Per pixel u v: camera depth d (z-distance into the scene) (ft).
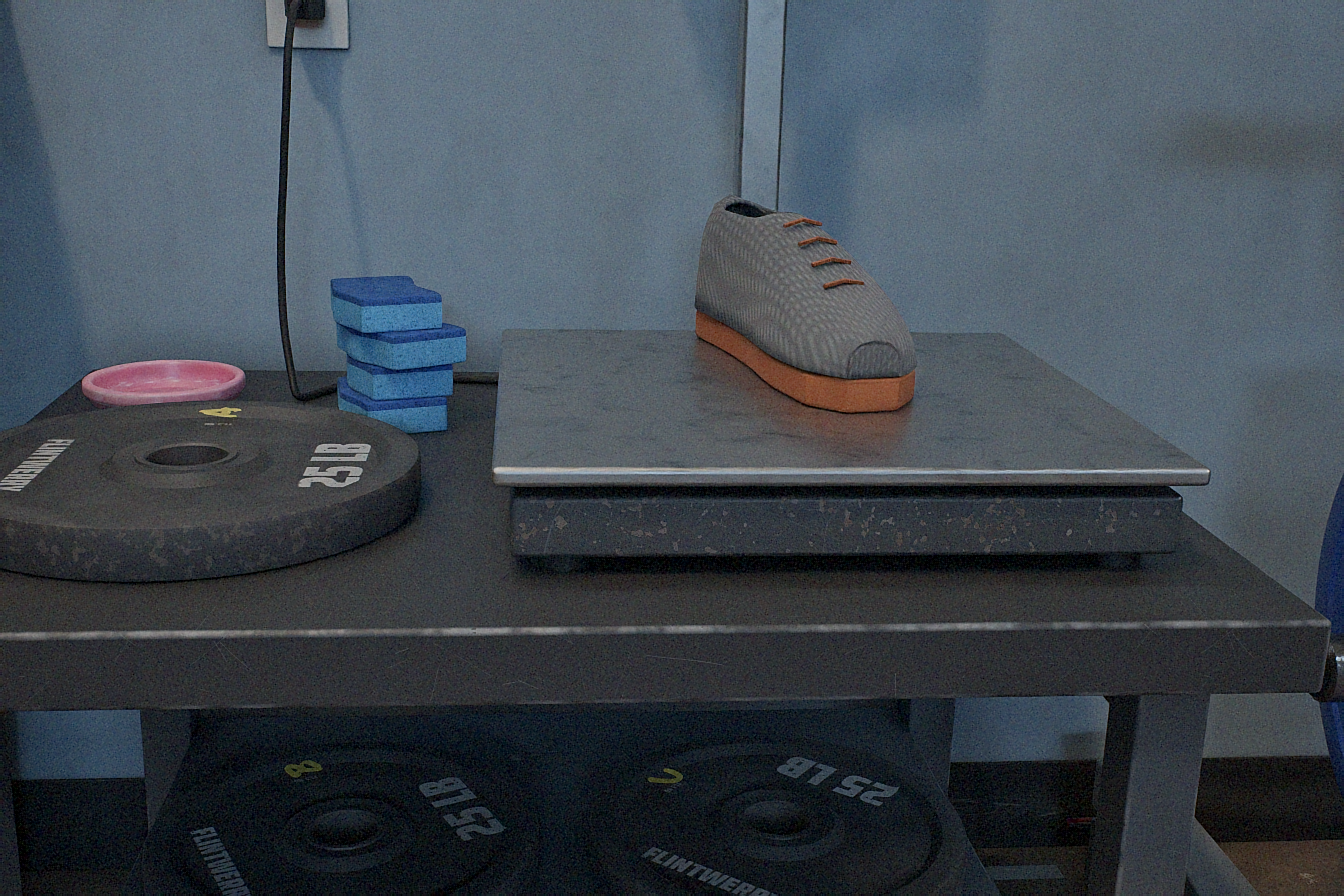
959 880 3.775
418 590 2.801
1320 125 4.687
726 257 3.771
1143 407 4.887
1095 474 2.885
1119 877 3.079
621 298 4.635
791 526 2.893
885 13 4.475
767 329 3.446
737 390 3.419
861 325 3.253
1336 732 4.201
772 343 3.403
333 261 4.525
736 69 4.480
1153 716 2.983
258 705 2.632
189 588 2.780
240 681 2.615
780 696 2.717
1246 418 4.930
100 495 3.009
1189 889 4.096
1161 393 4.879
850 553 2.920
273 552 2.864
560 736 4.630
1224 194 4.719
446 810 4.001
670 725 4.723
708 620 2.698
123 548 2.769
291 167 4.440
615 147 4.509
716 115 4.511
